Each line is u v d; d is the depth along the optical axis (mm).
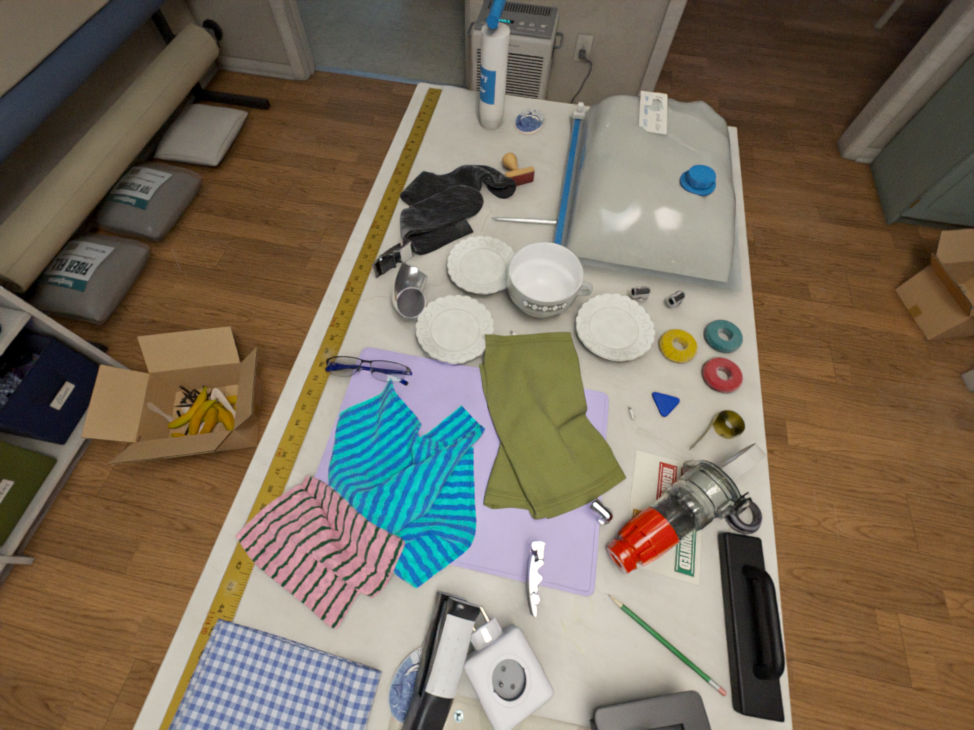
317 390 710
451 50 2711
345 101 2472
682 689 539
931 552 1450
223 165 2228
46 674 1271
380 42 2739
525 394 682
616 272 826
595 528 619
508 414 677
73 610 1344
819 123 2440
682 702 482
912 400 1695
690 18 2913
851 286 1937
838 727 1240
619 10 1966
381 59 2658
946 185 1869
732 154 978
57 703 1241
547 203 903
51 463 1428
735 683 531
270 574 585
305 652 547
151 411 1505
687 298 801
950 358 1780
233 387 1671
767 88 2578
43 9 1452
